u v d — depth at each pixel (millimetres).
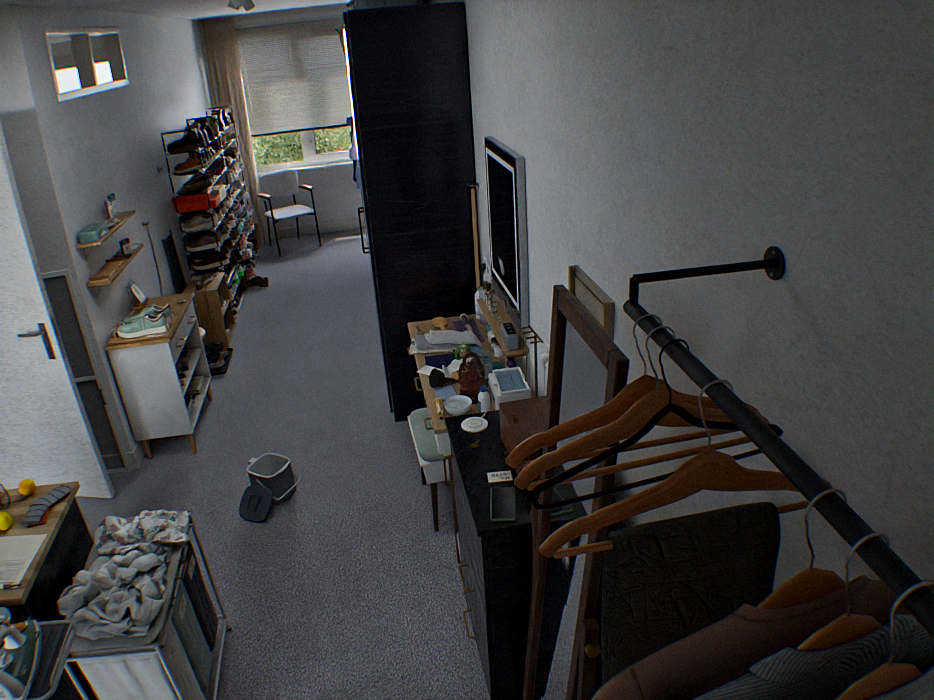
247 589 2977
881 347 839
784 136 983
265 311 6018
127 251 3898
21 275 3046
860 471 908
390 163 3537
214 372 4976
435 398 2862
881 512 868
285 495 3549
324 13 7148
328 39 7255
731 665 684
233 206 6496
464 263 3844
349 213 8179
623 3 1473
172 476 3805
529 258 2722
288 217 7329
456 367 3182
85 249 3503
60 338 3222
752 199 1102
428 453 3079
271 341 5421
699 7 1156
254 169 7552
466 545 2411
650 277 1028
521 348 2945
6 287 3084
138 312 4046
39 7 3037
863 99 798
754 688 600
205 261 5560
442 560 3092
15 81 2912
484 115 3206
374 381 4702
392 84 3367
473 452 2264
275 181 7525
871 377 866
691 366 857
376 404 4417
